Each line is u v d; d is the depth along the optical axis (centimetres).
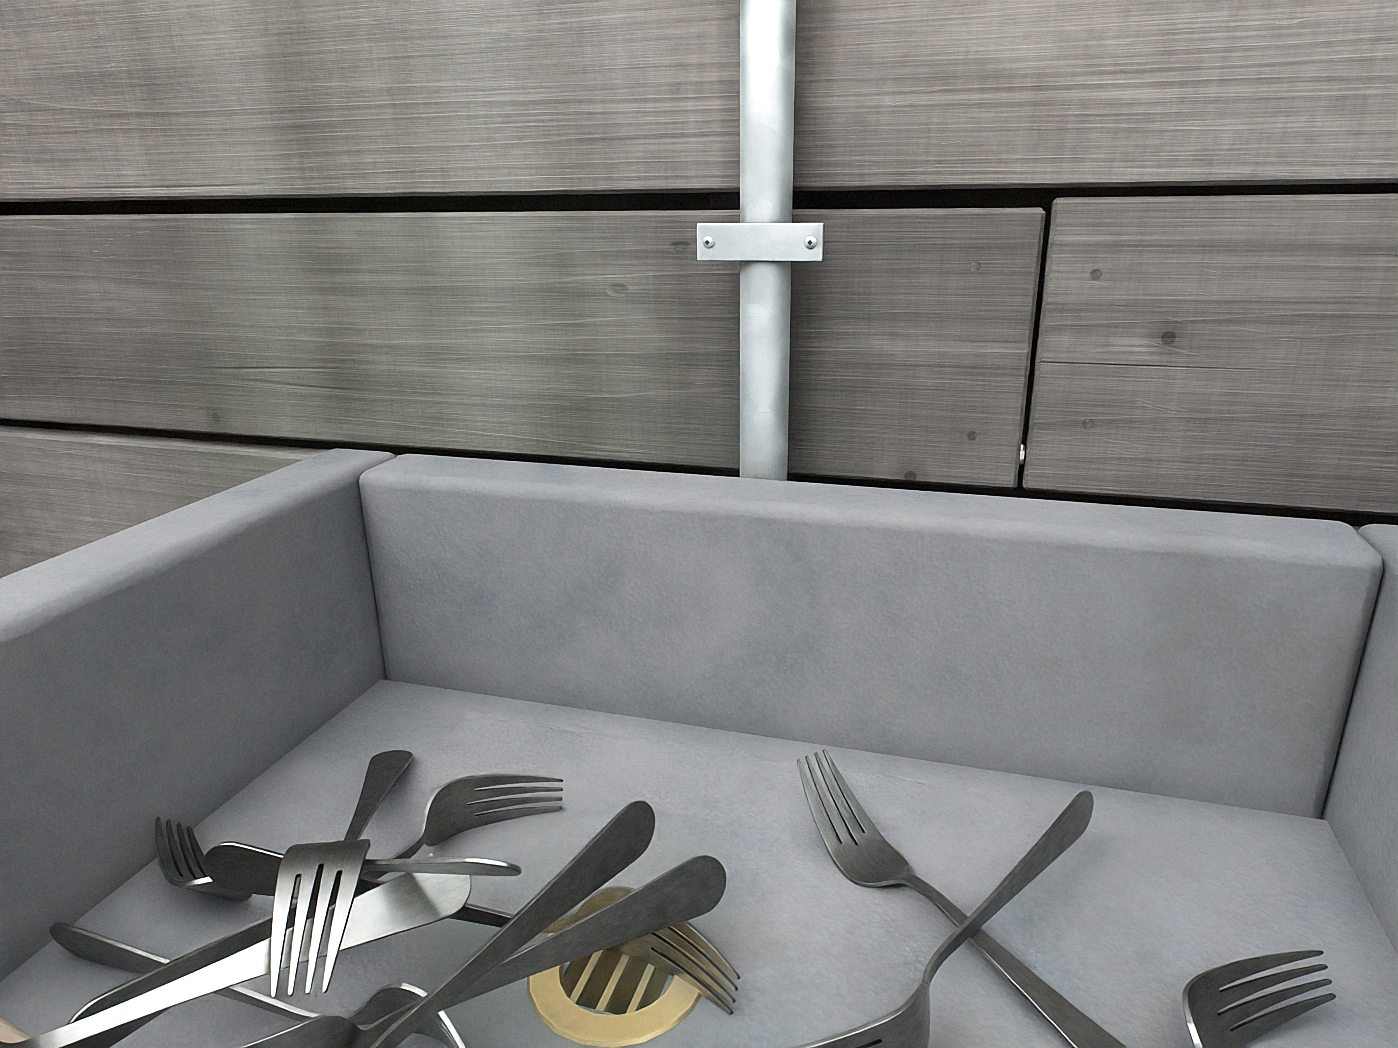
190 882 36.2
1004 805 43.9
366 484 51.8
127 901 38.7
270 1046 24.0
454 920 37.4
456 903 33.9
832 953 35.5
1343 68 39.9
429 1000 26.8
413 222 54.7
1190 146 42.4
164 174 58.4
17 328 66.1
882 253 47.9
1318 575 39.3
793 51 44.1
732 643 48.5
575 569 49.7
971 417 49.3
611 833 33.3
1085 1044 31.0
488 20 49.5
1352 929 36.4
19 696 34.5
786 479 51.3
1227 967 31.5
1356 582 39.0
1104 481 48.6
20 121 60.1
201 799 43.4
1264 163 41.8
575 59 48.9
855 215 47.6
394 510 51.8
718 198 51.3
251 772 46.4
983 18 43.1
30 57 58.4
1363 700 39.9
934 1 43.4
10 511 72.3
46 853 36.1
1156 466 47.6
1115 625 42.4
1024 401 48.4
